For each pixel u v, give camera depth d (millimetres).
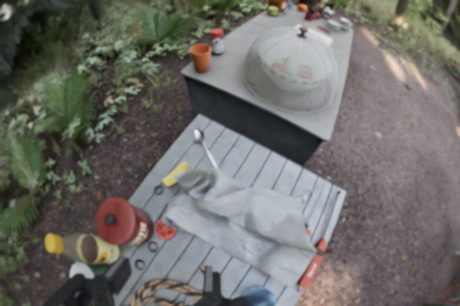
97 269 282
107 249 295
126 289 315
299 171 474
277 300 319
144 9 1949
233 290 333
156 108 1552
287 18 904
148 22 1986
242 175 469
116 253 324
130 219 306
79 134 1311
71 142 1317
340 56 729
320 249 350
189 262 363
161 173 468
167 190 446
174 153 497
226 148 506
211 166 480
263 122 627
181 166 469
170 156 492
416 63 2502
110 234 288
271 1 2891
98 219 300
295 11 983
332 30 876
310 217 405
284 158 492
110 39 1823
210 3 2256
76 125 1199
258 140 734
